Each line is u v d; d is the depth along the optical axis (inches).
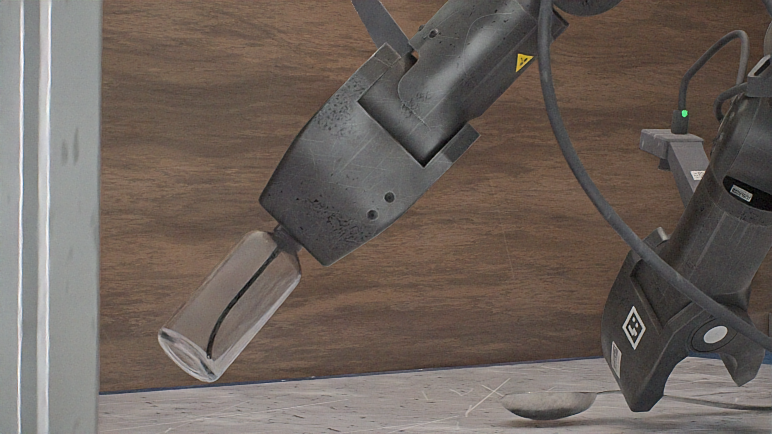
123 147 62.61
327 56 68.28
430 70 44.07
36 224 15.42
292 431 52.13
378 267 70.05
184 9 64.13
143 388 63.29
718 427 53.89
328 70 68.32
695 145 54.39
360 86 43.99
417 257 71.32
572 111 76.76
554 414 53.73
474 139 44.39
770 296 85.52
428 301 71.72
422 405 58.82
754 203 48.67
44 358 15.41
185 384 64.41
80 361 15.62
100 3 15.72
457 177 72.61
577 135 76.97
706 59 53.68
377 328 70.06
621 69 78.66
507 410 57.68
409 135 44.17
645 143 55.03
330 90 68.40
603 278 78.14
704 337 51.29
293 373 67.49
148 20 63.18
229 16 65.37
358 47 69.23
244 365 66.05
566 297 76.70
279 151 66.91
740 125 47.45
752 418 56.13
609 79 78.19
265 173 66.52
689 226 50.17
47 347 15.41
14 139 15.57
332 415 55.95
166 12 63.65
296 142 44.19
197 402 58.99
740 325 32.22
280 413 56.32
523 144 74.94
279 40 66.83
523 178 74.97
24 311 15.58
